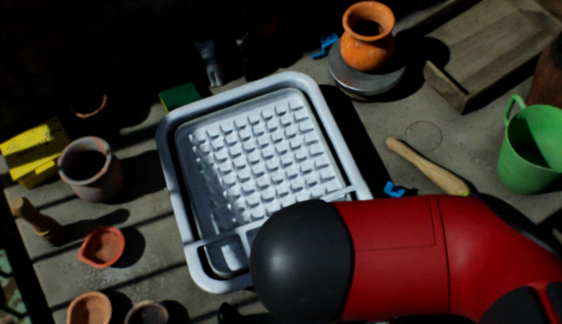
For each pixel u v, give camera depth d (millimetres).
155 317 918
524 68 1048
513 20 1125
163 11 1098
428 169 974
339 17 1188
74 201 1045
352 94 1075
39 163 1031
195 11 1142
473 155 1004
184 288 944
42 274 983
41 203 1051
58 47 1030
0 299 1882
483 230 357
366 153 1028
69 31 1017
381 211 389
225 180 986
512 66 1024
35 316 1246
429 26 1129
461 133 1027
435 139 1027
